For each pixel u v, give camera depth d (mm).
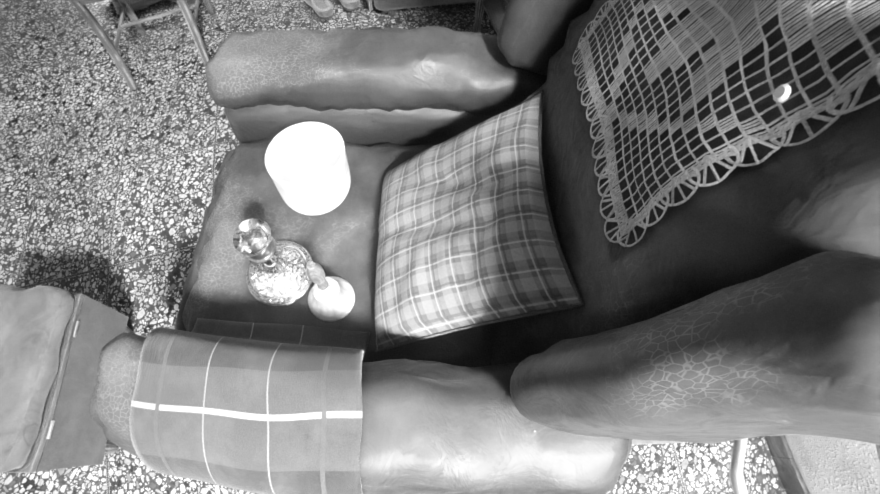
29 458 707
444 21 1664
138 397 479
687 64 325
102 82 1530
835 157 200
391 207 706
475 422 493
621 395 272
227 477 473
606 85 445
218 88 737
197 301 727
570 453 481
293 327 704
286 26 1643
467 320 577
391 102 770
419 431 481
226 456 464
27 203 1288
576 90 506
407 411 486
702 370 210
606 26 450
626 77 407
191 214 1280
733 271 277
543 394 388
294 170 811
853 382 134
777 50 242
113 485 955
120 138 1405
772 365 170
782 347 162
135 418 468
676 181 325
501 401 502
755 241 253
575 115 508
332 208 773
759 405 187
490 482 477
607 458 476
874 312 128
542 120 619
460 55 718
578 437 486
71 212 1277
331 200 747
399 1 1530
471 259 562
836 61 209
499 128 625
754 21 255
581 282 474
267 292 707
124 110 1461
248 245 642
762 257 250
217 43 1607
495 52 731
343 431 470
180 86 1506
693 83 315
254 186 812
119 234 1247
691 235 310
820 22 214
